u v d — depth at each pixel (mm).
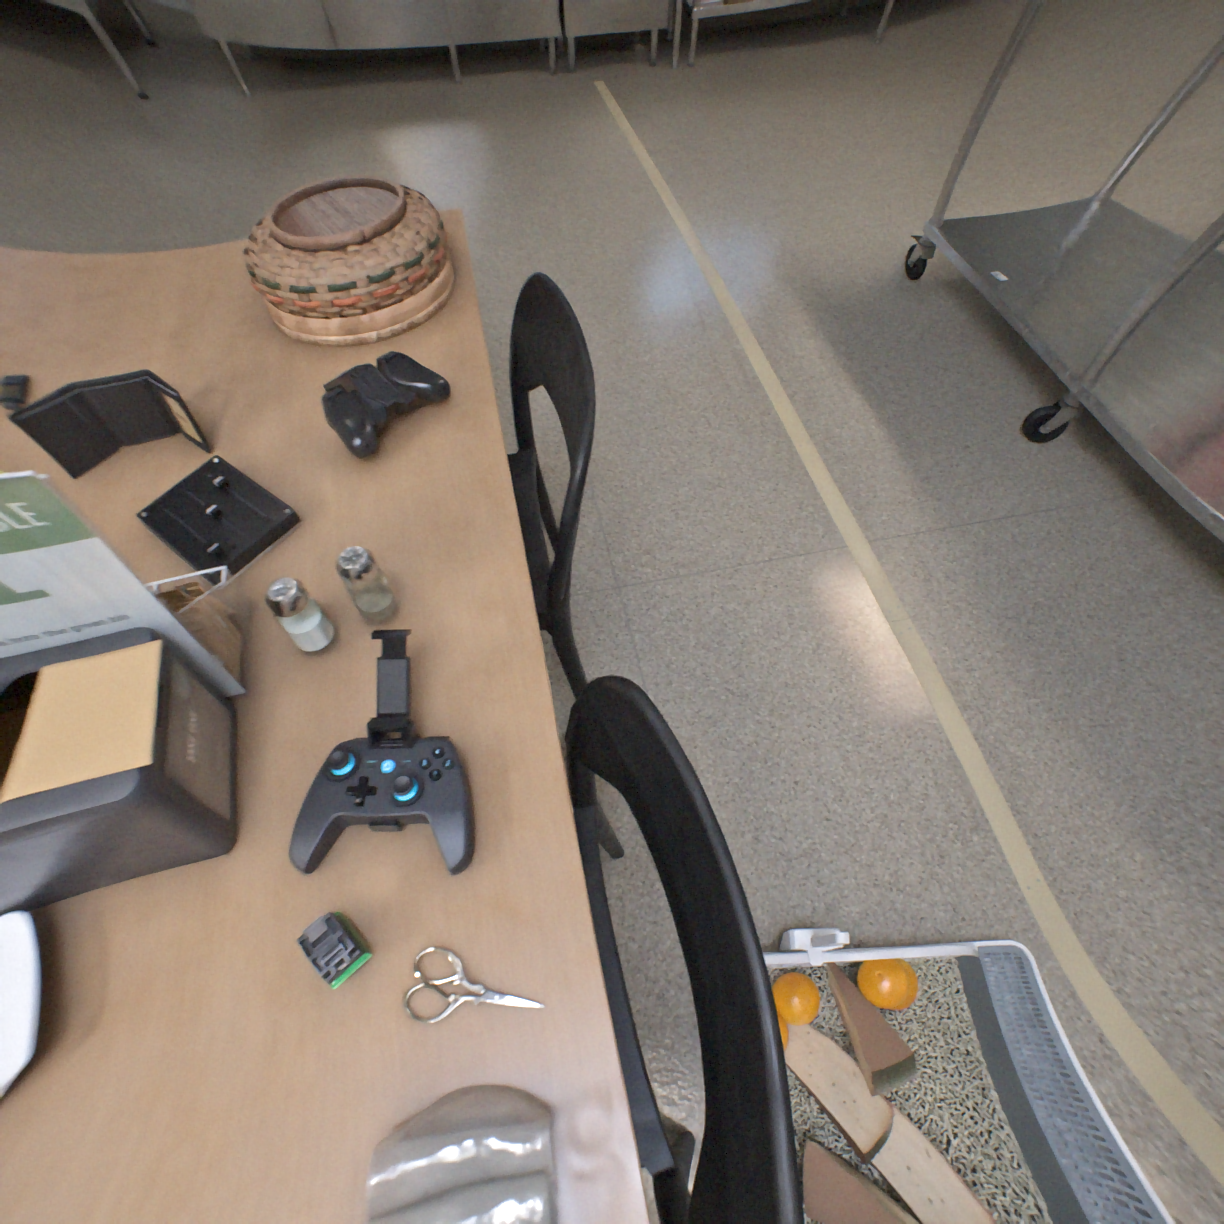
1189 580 1603
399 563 727
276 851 556
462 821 541
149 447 839
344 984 499
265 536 726
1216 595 1577
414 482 796
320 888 540
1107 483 1791
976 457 1846
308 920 525
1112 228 2123
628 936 1180
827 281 2347
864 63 3613
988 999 1035
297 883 542
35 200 2695
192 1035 480
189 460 823
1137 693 1431
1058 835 1263
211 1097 461
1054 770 1337
